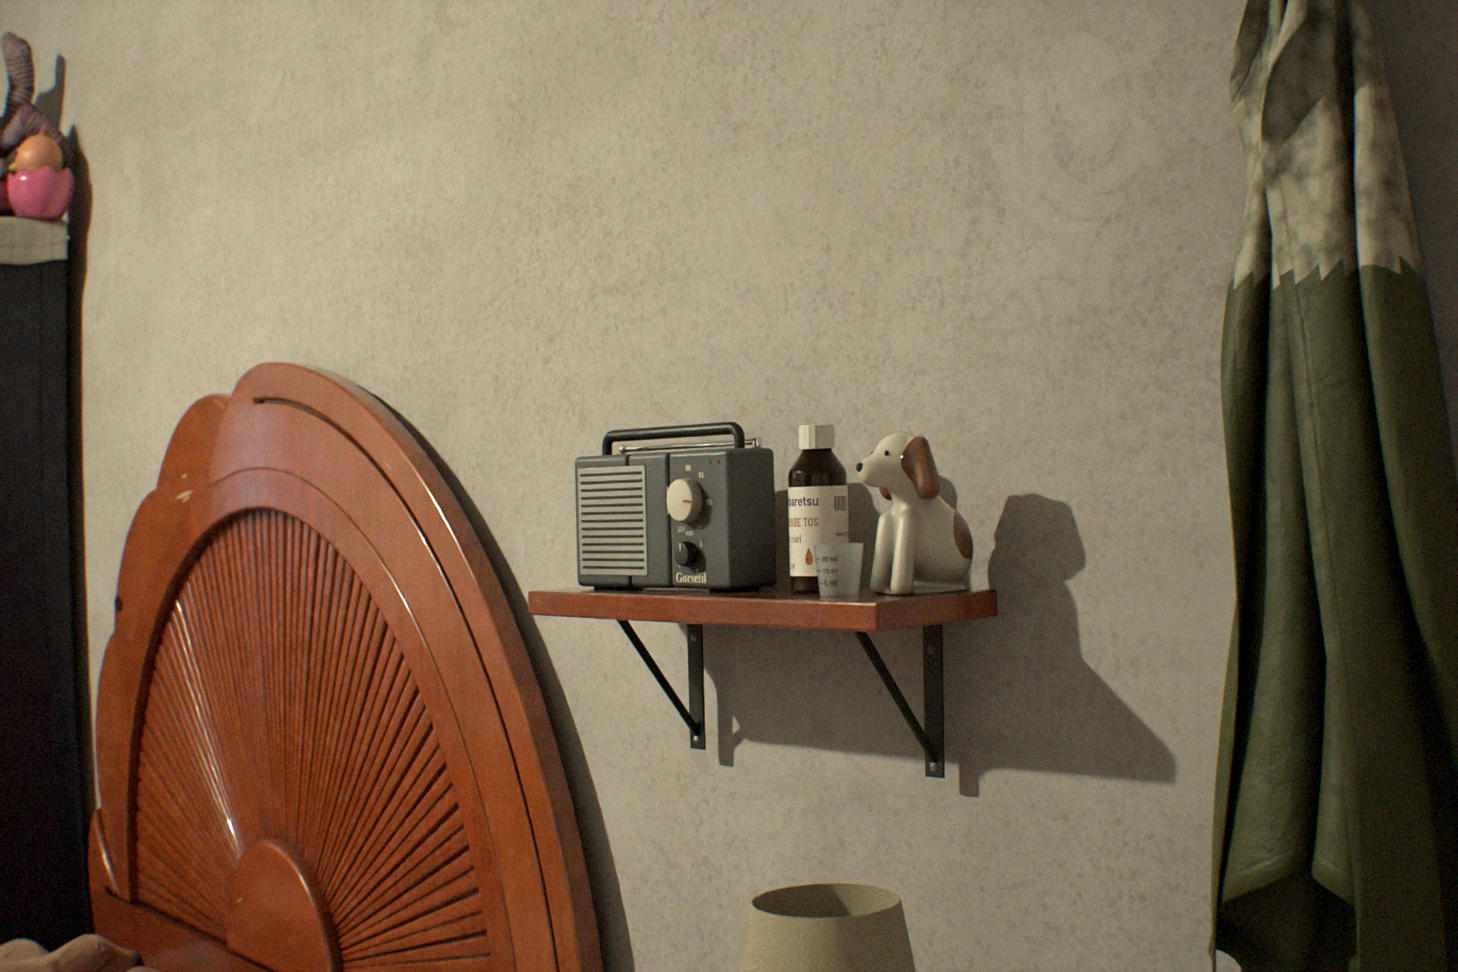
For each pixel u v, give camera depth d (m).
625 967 1.779
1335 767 1.060
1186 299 1.285
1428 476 1.053
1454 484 1.084
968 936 1.444
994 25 1.415
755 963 1.313
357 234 2.156
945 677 1.463
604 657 1.796
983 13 1.424
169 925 2.501
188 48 2.548
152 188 2.640
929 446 1.365
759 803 1.630
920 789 1.484
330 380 2.104
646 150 1.741
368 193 2.136
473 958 1.921
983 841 1.433
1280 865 1.086
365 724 2.082
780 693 1.608
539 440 1.874
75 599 2.903
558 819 1.780
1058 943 1.374
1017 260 1.403
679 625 1.710
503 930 1.842
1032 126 1.389
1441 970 1.049
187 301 2.534
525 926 1.817
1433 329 1.102
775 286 1.608
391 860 2.045
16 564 2.760
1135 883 1.320
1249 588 1.170
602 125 1.792
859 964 1.286
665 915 1.731
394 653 2.028
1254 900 1.157
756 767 1.632
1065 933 1.369
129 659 2.602
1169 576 1.299
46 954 2.398
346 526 2.069
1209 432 1.272
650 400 1.739
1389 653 1.058
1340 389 1.084
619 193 1.772
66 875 2.798
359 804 2.097
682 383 1.703
